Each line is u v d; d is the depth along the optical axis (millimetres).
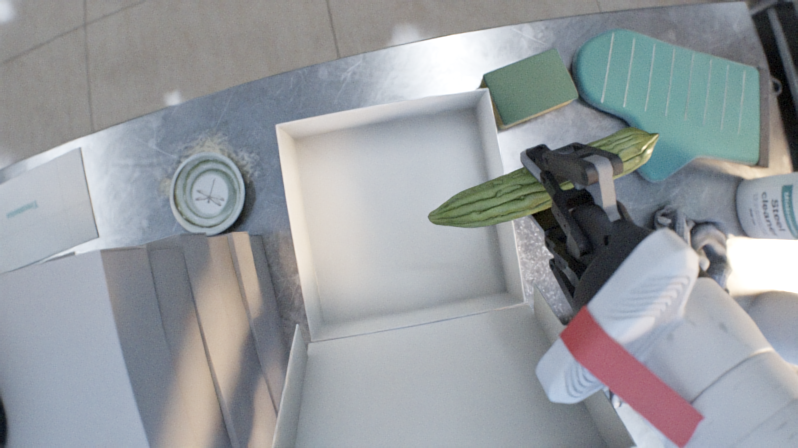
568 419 315
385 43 1422
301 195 532
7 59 1392
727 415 154
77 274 212
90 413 211
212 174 527
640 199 546
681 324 187
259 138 537
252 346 420
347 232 535
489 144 501
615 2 1439
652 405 172
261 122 537
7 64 1392
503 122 514
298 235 480
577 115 545
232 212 522
